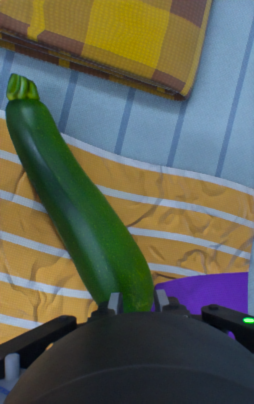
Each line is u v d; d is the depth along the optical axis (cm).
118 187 29.7
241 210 33.3
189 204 31.7
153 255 30.7
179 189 31.3
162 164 31.0
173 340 6.6
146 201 30.4
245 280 33.2
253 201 33.6
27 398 5.8
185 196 31.5
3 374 12.6
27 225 27.6
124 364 5.7
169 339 6.7
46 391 5.6
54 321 16.2
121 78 29.3
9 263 27.2
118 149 29.8
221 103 32.7
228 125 32.9
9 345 13.7
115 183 29.6
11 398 6.6
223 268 32.7
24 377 7.4
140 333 6.9
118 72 28.2
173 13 28.7
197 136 32.0
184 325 7.6
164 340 6.6
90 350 6.5
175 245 31.3
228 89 32.9
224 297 32.6
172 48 28.6
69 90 28.5
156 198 30.7
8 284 27.2
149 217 30.5
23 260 27.5
